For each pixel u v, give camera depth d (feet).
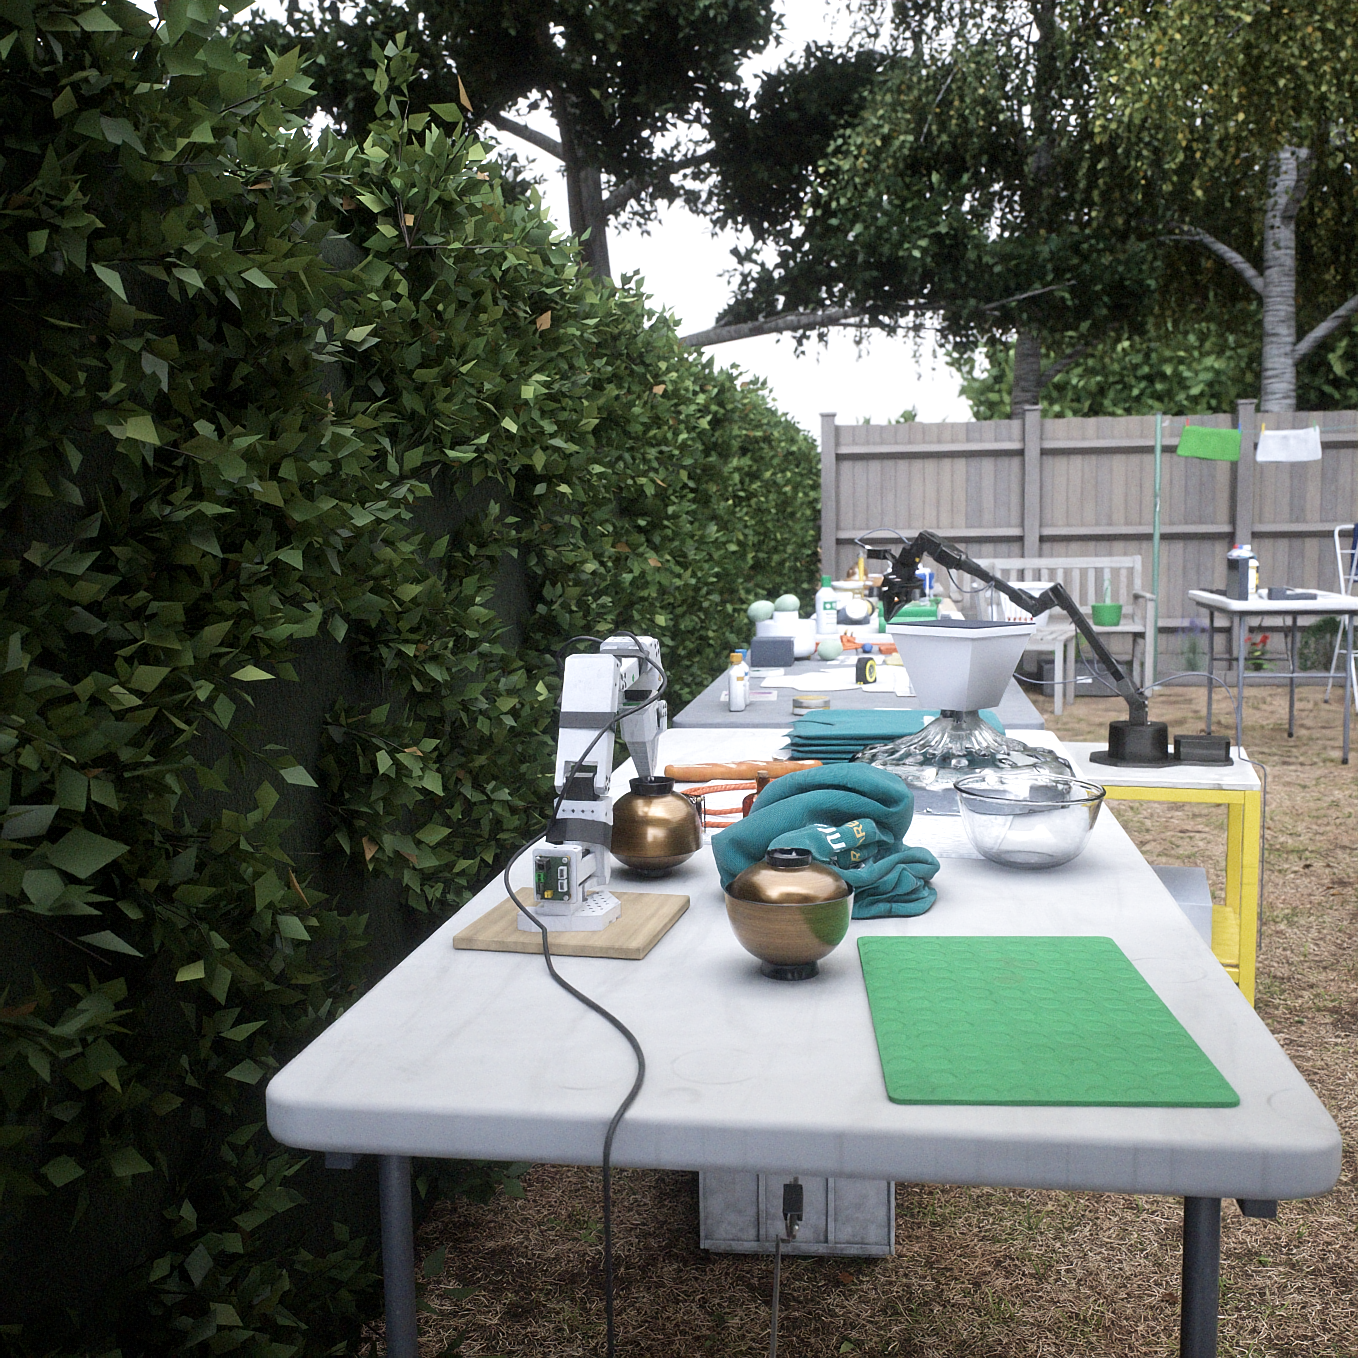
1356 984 11.263
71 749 3.369
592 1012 3.822
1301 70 25.380
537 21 34.767
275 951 5.268
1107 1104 3.151
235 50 39.718
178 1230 4.556
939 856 5.495
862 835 4.676
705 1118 3.135
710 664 14.507
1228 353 108.441
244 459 4.516
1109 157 39.534
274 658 4.657
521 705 8.300
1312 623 32.057
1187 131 26.864
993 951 4.246
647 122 36.765
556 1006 3.875
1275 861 15.054
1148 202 43.963
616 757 10.695
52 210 3.611
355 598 5.285
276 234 4.832
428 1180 7.244
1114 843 5.664
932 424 32.953
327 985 5.673
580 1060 3.482
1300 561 32.074
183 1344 4.437
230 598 4.553
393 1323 3.567
